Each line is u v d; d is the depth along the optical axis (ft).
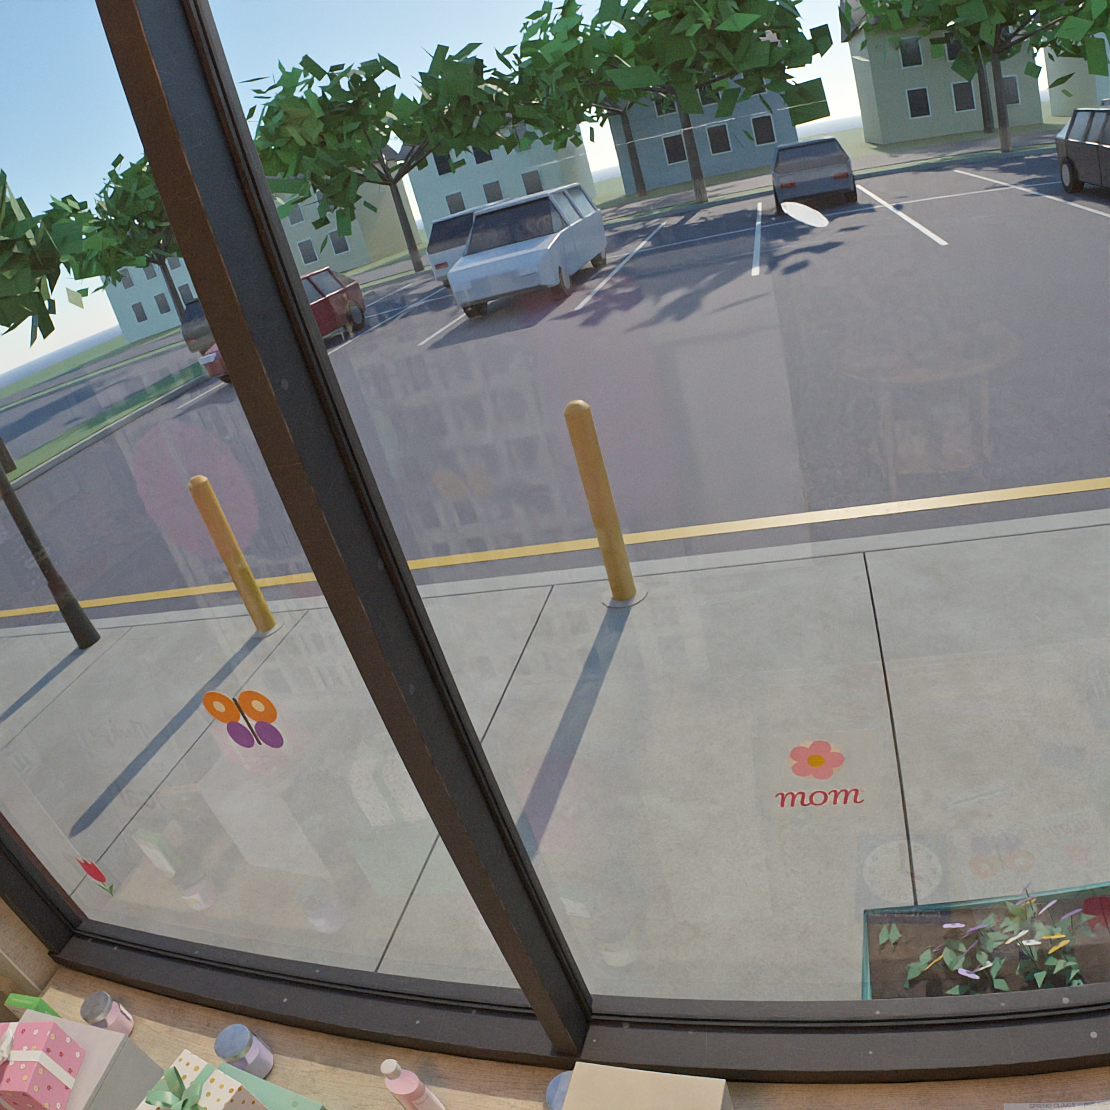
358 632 2.814
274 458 2.509
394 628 2.929
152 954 5.523
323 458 2.610
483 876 3.415
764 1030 4.022
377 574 2.859
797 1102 3.711
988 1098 3.379
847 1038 3.832
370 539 2.839
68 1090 3.559
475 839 3.337
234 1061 4.382
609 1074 2.955
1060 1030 3.437
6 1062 3.436
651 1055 4.064
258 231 2.356
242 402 2.427
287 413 2.442
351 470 2.745
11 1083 3.303
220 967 5.292
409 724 3.001
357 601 2.739
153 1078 4.018
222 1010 5.205
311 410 2.568
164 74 1.953
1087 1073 3.277
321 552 2.664
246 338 2.306
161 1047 4.862
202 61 2.104
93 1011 4.840
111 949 5.636
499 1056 4.358
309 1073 4.527
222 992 5.083
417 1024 4.586
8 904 5.426
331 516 2.622
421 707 3.049
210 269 2.212
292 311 2.480
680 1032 4.150
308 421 2.547
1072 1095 3.208
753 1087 3.861
